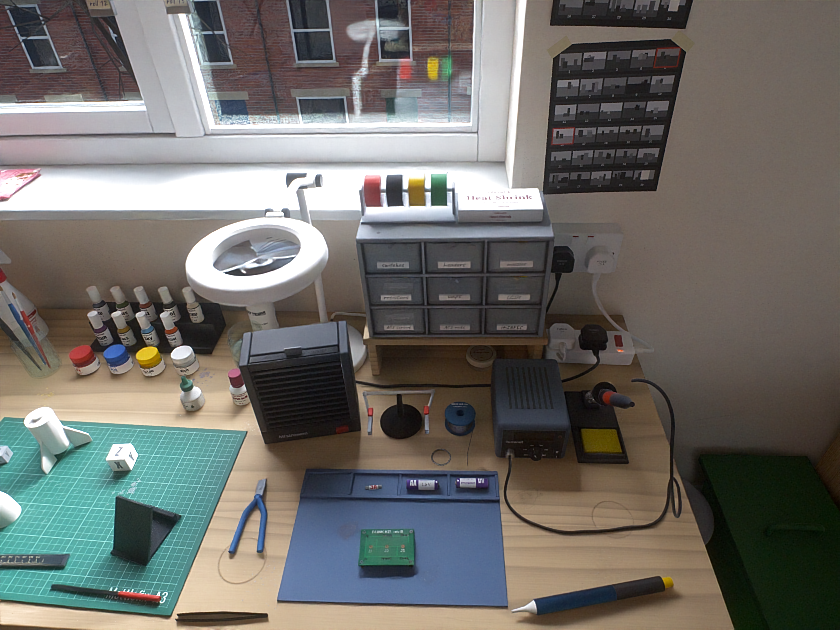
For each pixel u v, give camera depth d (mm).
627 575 726
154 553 763
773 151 918
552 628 678
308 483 846
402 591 715
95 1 677
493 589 714
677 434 1391
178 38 1016
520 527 783
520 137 926
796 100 864
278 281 588
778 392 1278
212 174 1119
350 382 844
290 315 1172
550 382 880
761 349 1197
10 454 897
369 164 1134
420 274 869
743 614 1206
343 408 885
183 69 1040
